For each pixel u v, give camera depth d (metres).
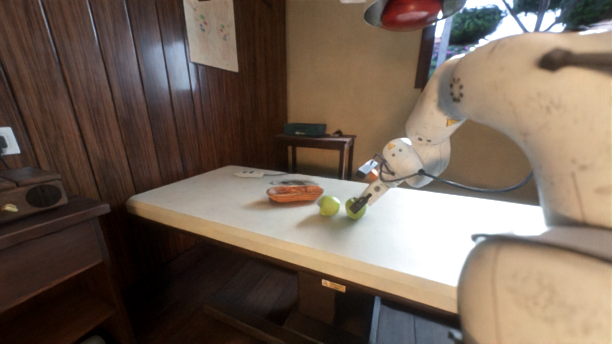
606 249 0.107
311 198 0.917
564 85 0.142
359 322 0.886
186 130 1.245
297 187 0.983
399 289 0.526
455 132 1.803
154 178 1.110
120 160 0.962
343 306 0.896
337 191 1.051
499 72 0.173
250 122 1.778
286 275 1.336
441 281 0.502
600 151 0.133
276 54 2.006
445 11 0.475
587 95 0.135
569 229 0.128
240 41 1.557
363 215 0.769
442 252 0.605
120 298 0.760
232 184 1.129
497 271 0.125
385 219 0.786
